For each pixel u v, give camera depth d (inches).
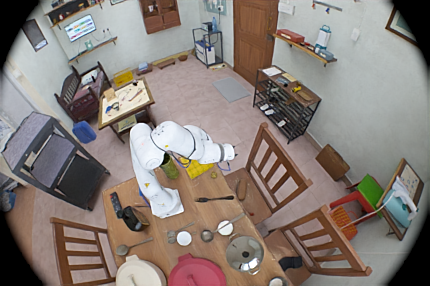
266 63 77.33
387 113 31.28
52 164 41.80
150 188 21.64
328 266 33.23
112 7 78.06
